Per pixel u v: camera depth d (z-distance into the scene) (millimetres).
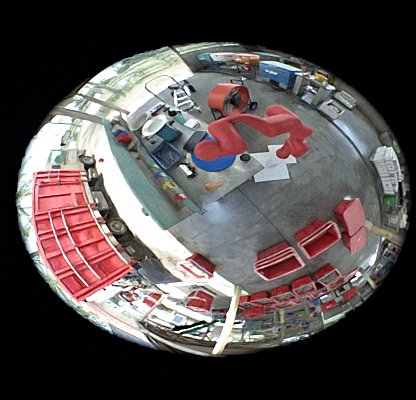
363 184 932
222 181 806
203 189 849
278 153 818
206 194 849
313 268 1384
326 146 1099
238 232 1676
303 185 1337
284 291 1370
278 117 240
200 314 2759
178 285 2348
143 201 463
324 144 1103
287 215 1457
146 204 466
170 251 2101
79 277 488
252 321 2156
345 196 1124
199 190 858
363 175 902
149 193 538
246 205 1590
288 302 1355
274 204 1488
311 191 1313
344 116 680
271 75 649
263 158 1420
